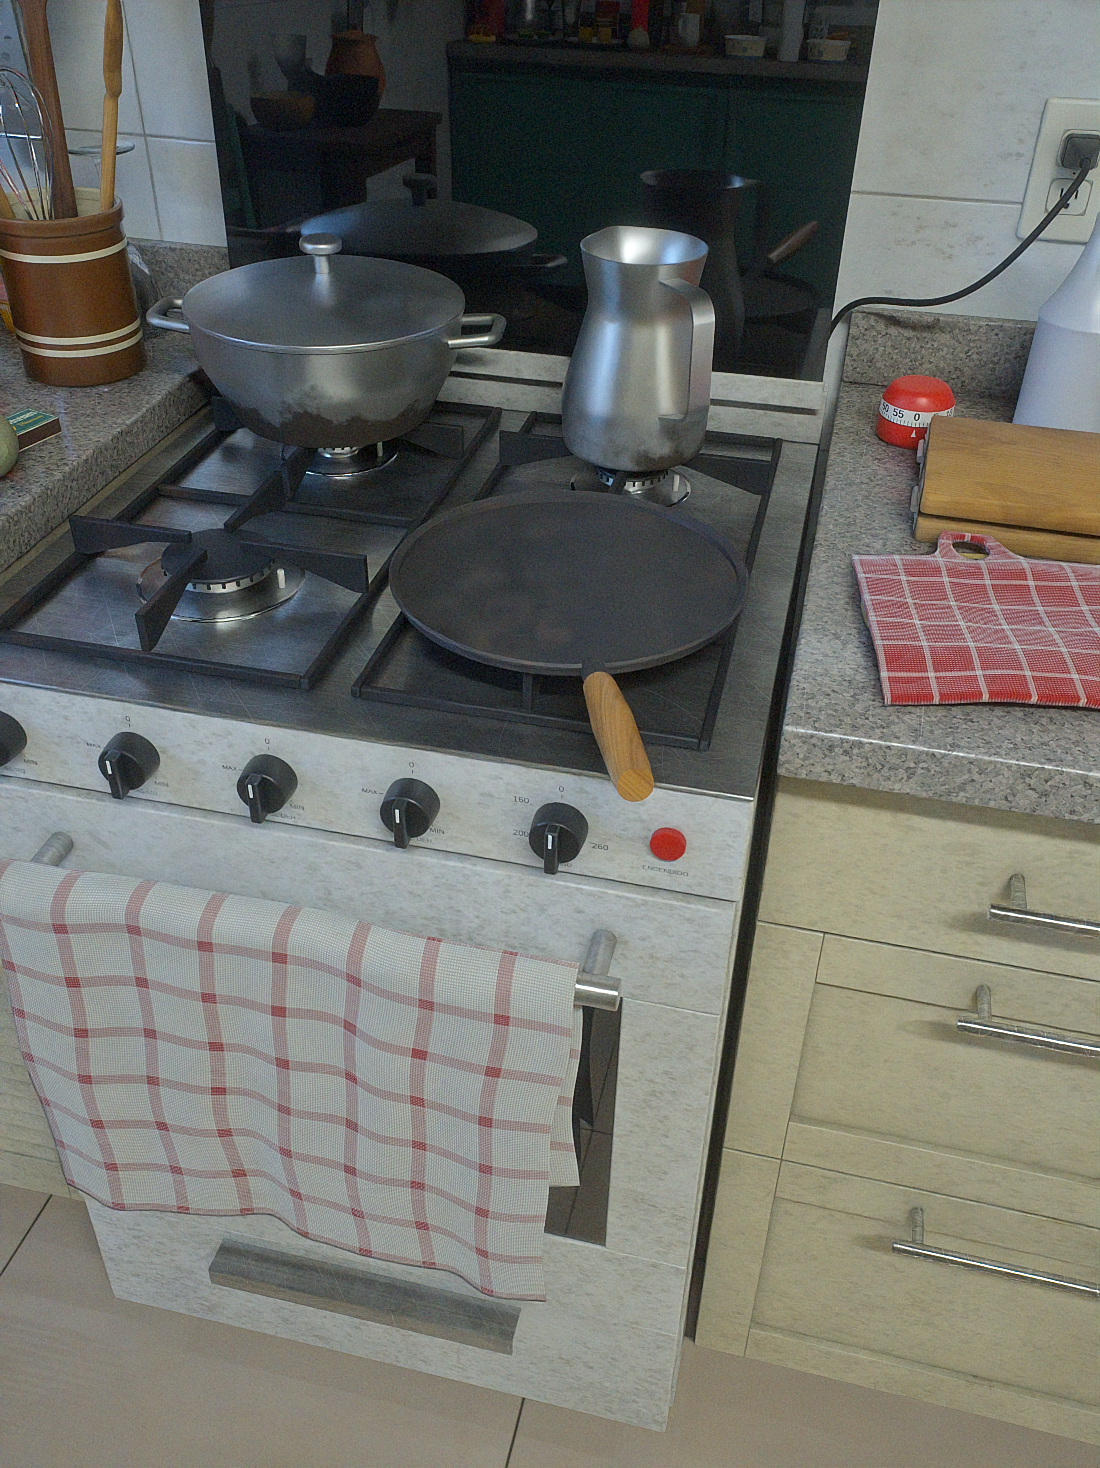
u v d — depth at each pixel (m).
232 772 0.922
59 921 0.937
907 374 1.274
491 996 0.880
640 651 0.880
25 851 1.013
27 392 1.230
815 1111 1.086
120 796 0.914
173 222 1.383
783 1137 1.102
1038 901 0.899
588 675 0.832
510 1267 1.057
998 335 1.235
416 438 1.203
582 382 1.092
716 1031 0.949
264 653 0.949
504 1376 1.307
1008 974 0.943
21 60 1.261
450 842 0.911
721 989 0.923
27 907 0.937
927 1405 1.383
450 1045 0.920
